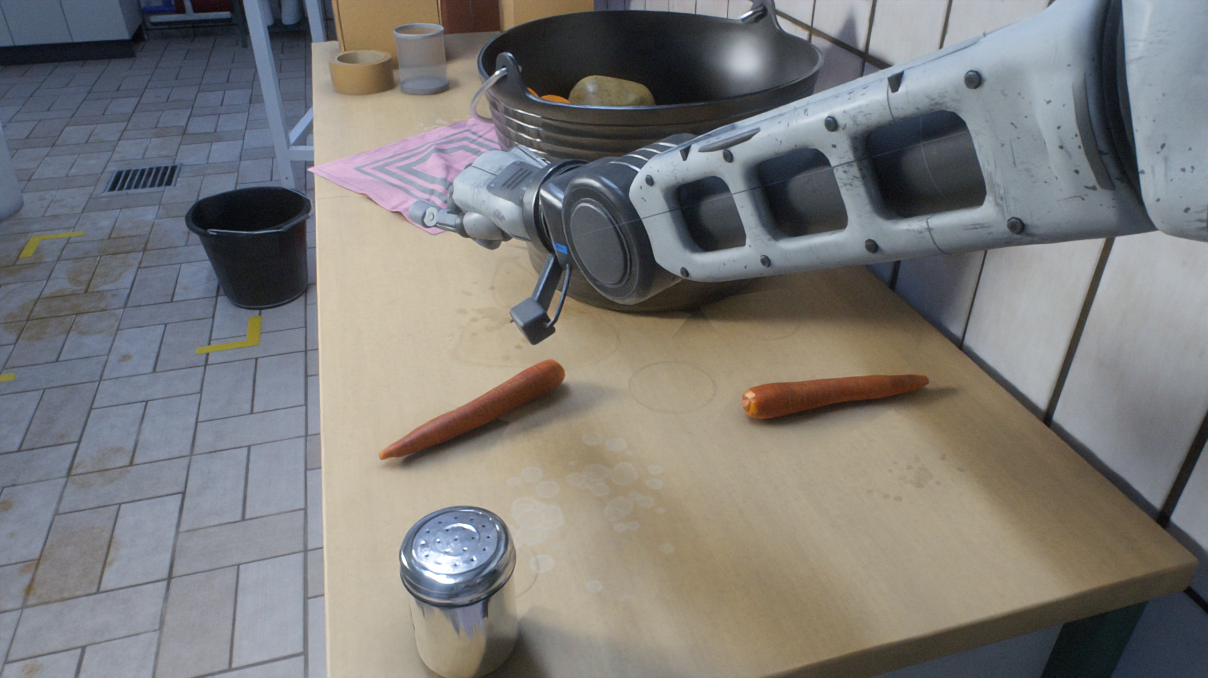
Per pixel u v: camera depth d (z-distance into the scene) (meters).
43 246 2.841
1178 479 0.638
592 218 0.467
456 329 0.845
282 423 2.077
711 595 0.573
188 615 1.601
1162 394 0.638
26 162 3.450
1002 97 0.266
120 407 2.124
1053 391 0.747
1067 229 0.269
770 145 0.351
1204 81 0.218
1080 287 0.697
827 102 0.324
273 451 1.991
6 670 1.500
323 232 1.022
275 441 2.024
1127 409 0.670
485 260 0.966
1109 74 0.239
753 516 0.634
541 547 0.607
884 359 0.808
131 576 1.677
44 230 2.942
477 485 0.660
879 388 0.743
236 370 2.260
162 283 2.642
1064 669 0.683
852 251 0.341
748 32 0.953
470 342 0.826
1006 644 0.667
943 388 0.770
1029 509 0.643
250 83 4.358
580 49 0.982
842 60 0.984
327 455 0.687
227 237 2.325
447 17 1.962
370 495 0.649
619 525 0.626
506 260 0.967
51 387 2.193
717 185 0.405
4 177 2.978
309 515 1.820
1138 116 0.232
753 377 0.782
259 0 2.791
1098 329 0.686
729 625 0.553
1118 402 0.678
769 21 0.927
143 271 2.704
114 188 3.357
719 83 0.991
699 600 0.569
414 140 1.274
